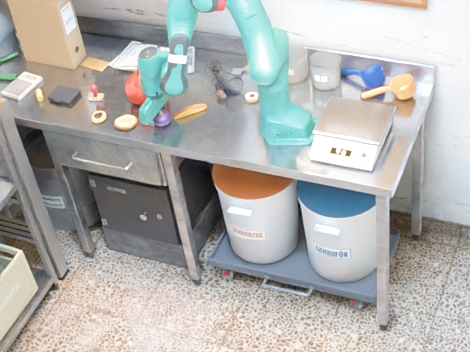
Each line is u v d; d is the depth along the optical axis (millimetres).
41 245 3862
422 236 4042
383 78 3439
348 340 3680
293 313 3818
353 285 3723
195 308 3901
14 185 3598
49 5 3610
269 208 3618
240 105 3500
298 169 3200
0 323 3718
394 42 3443
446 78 3460
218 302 3911
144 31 3873
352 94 3469
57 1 3608
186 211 3694
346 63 3564
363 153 3145
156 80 3287
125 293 4009
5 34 4106
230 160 3291
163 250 4044
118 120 3503
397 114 3352
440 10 3261
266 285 3785
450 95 3508
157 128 3459
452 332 3640
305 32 3582
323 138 3216
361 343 3661
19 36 3822
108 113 3564
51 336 3877
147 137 3427
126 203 3898
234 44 3726
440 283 3834
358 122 3232
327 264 3672
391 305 3783
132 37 3925
